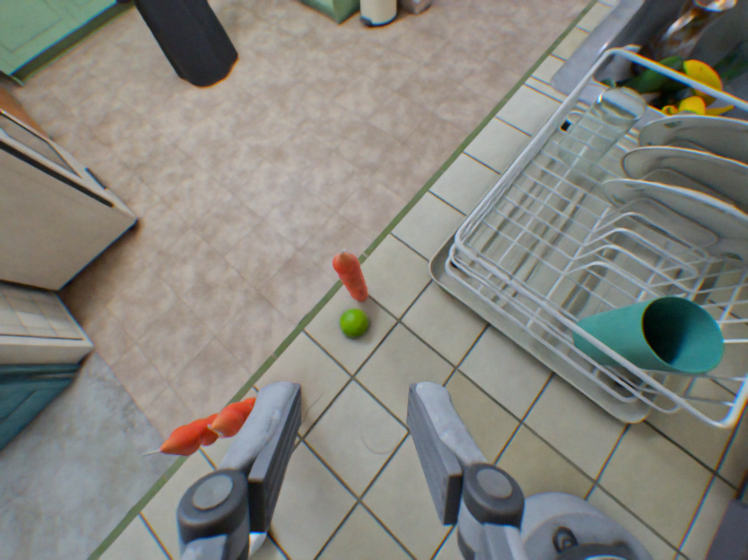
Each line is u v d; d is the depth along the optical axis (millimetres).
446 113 1674
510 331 399
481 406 376
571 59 554
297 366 408
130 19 2185
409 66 1817
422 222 467
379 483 356
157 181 1657
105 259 1514
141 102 1878
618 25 579
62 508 1153
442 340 406
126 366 1324
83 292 1461
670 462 342
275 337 1321
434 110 1687
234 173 1637
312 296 1372
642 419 340
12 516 1154
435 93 1729
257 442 63
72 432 1245
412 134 1641
